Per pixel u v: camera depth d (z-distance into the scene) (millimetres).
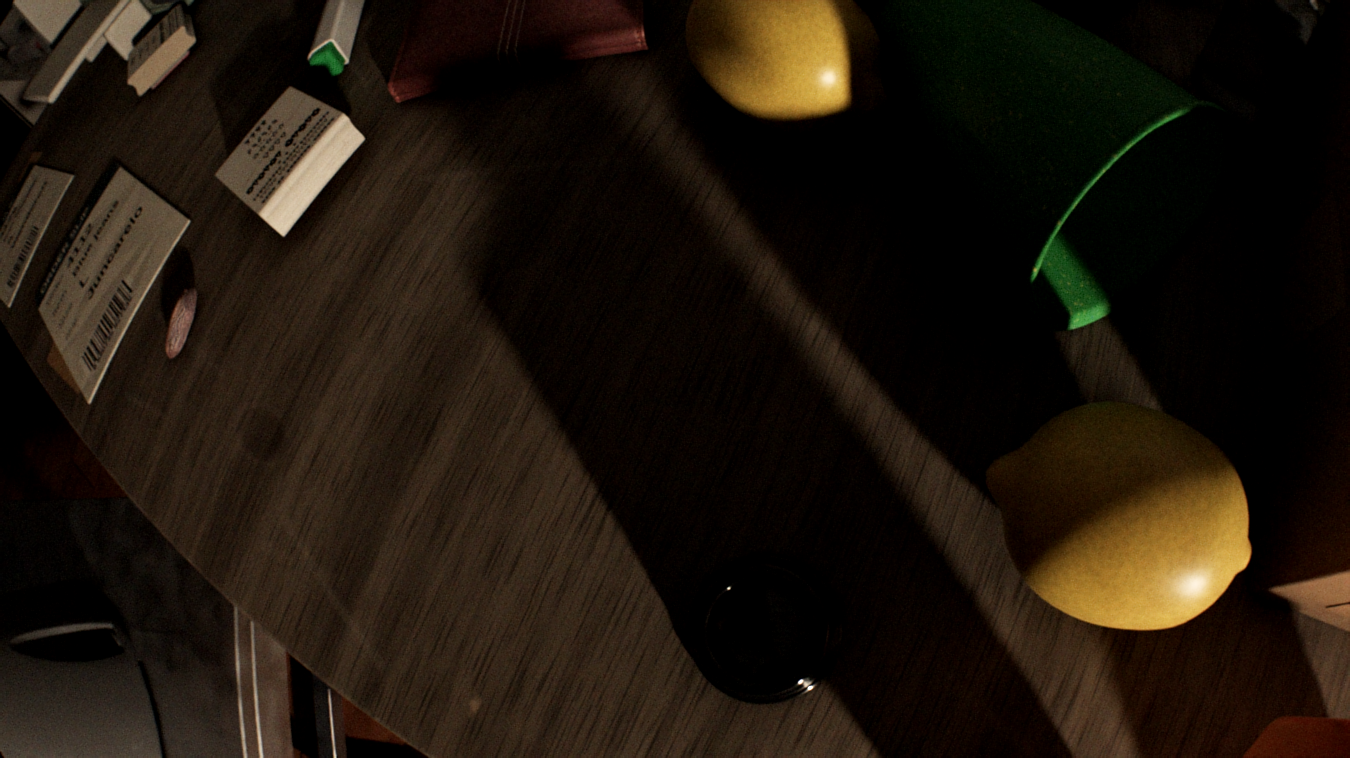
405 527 198
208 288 246
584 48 242
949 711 160
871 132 221
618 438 198
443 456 204
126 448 228
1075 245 193
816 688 168
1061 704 155
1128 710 150
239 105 288
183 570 354
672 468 193
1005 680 160
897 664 167
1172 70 216
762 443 192
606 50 244
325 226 244
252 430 218
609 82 244
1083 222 194
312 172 234
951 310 196
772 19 181
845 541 180
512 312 216
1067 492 132
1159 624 125
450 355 215
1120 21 228
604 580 185
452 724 176
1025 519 141
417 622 188
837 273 205
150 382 236
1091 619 135
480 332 216
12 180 359
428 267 228
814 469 187
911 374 192
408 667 183
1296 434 149
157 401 232
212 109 294
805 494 185
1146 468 123
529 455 200
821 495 185
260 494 209
